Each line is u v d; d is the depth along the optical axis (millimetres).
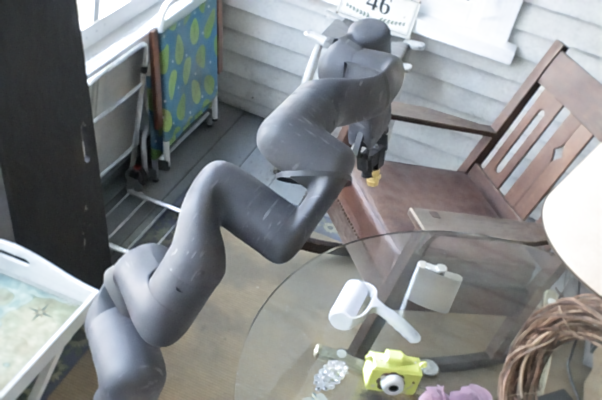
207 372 2441
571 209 1171
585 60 3105
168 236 2889
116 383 1189
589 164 1186
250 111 3682
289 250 1147
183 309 1156
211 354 2499
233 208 1145
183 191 3115
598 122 2507
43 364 1762
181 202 3059
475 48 3148
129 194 2996
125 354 1200
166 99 2962
